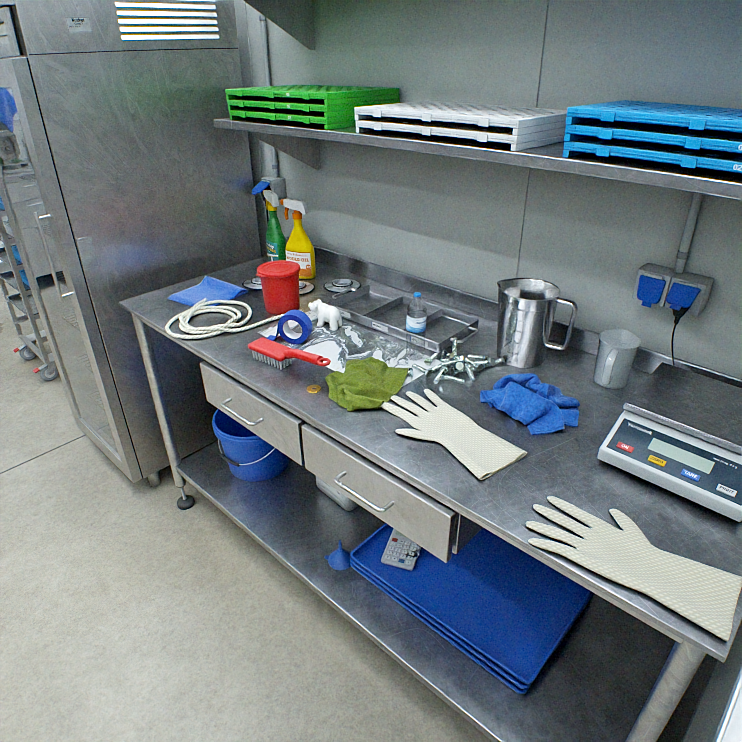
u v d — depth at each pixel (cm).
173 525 212.2
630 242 130.3
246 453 192.9
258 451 193.0
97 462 245.3
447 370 134.2
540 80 130.3
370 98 149.6
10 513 217.2
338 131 139.4
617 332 141.3
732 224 113.8
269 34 186.1
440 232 168.7
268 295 163.6
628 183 125.4
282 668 161.8
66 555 198.8
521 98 135.0
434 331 154.8
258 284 184.4
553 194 139.1
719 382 112.9
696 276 120.9
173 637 170.5
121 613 177.9
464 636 138.9
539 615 146.2
